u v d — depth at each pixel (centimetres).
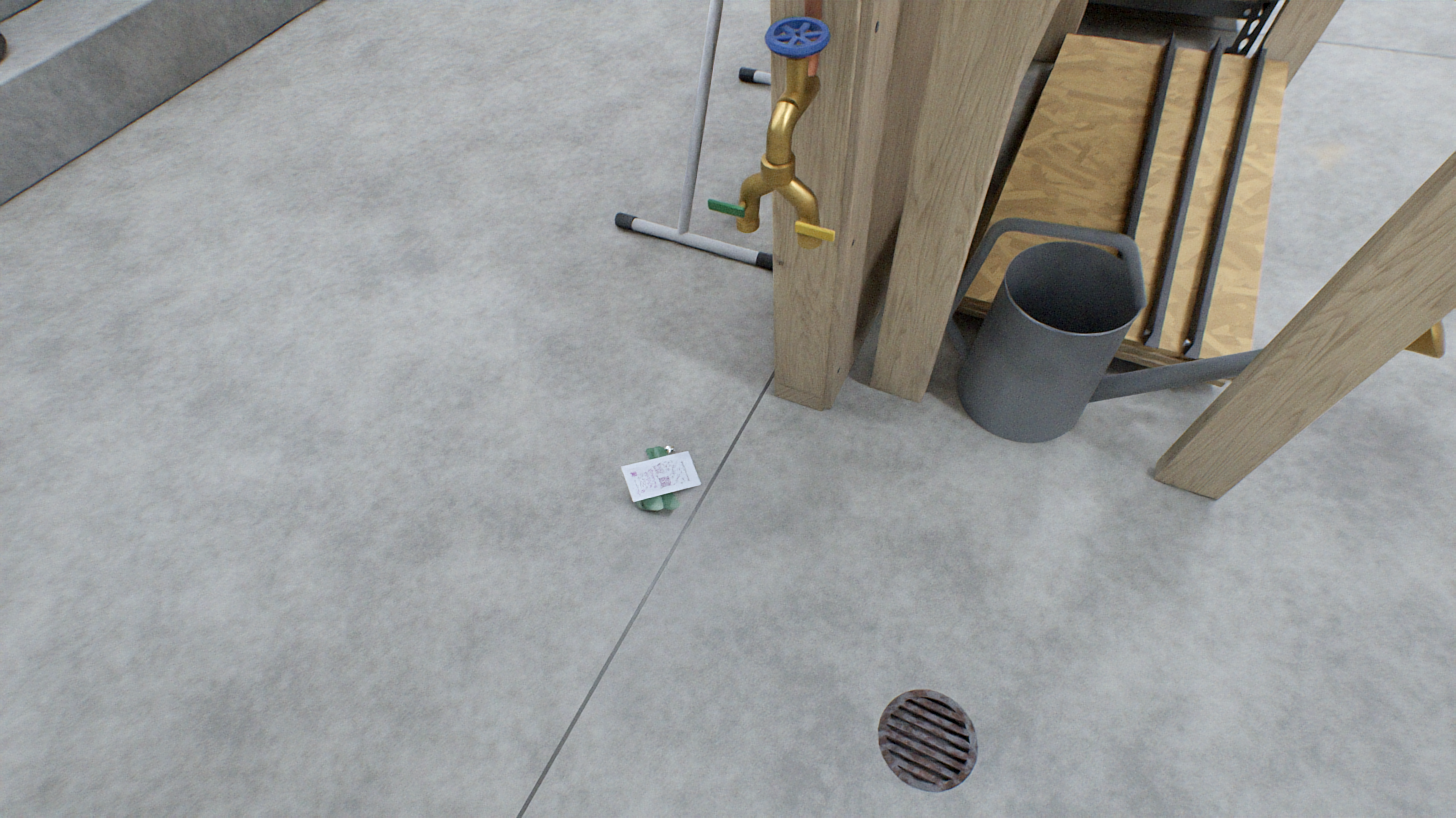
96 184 158.3
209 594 100.3
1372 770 78.5
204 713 91.0
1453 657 84.4
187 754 88.3
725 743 84.6
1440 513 94.4
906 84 78.4
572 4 190.8
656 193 143.5
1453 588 88.9
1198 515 96.6
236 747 88.3
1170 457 96.3
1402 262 62.9
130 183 157.8
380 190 150.6
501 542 101.8
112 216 151.4
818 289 88.2
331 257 139.5
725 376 115.9
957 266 85.1
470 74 174.4
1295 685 83.8
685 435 109.9
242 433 116.3
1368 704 82.2
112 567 103.9
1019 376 94.6
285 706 90.7
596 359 119.9
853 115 66.7
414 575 99.8
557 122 160.2
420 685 91.0
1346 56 152.2
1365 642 86.0
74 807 85.8
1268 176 122.6
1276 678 84.4
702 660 90.4
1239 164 119.7
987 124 69.3
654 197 142.9
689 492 104.3
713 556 98.3
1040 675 86.4
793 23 58.7
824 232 65.2
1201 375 90.0
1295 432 82.6
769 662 89.6
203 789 85.8
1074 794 79.0
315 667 93.3
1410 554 91.6
